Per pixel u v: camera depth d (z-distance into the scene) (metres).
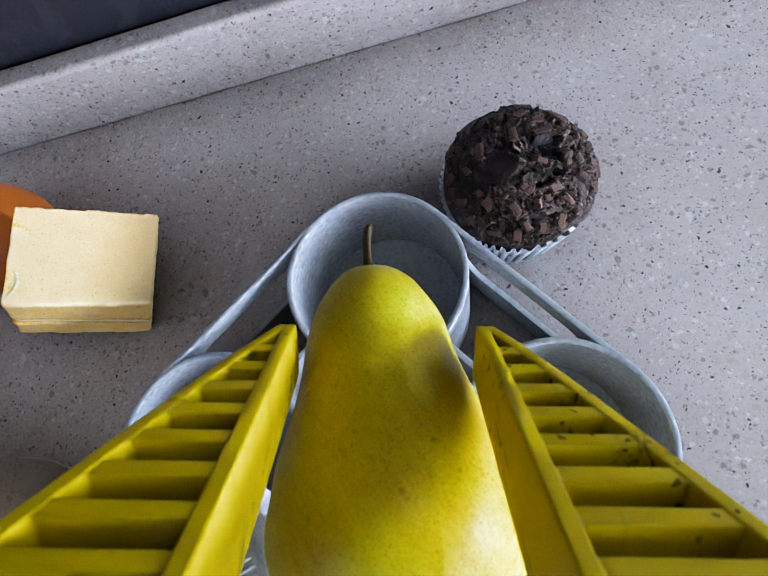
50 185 0.348
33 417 0.299
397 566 0.102
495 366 0.111
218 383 0.104
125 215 0.273
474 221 0.241
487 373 0.117
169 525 0.070
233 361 0.113
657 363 0.251
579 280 0.270
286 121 0.331
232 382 0.105
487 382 0.117
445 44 0.328
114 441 0.085
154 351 0.298
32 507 0.071
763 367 0.243
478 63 0.320
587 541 0.066
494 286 0.256
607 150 0.288
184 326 0.300
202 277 0.308
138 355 0.299
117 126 0.353
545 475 0.078
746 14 0.299
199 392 0.103
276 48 0.322
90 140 0.354
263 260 0.304
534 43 0.317
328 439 0.117
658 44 0.303
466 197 0.242
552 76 0.308
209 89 0.343
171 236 0.320
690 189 0.274
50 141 0.360
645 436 0.087
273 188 0.318
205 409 0.095
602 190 0.282
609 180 0.283
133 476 0.078
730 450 0.235
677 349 0.252
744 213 0.266
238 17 0.298
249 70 0.334
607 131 0.292
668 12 0.308
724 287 0.256
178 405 0.096
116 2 0.295
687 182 0.275
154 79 0.326
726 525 0.069
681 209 0.272
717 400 0.242
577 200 0.231
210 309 0.300
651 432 0.211
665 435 0.196
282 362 0.116
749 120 0.280
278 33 0.312
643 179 0.280
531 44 0.317
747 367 0.244
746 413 0.238
